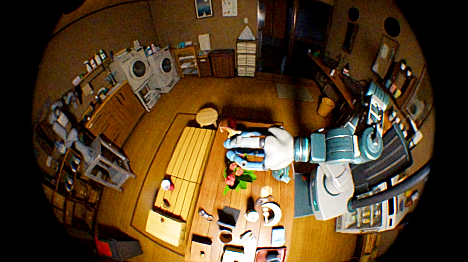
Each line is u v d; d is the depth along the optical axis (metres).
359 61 0.971
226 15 1.832
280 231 0.361
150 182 1.184
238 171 0.438
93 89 1.038
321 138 0.200
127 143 1.584
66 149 0.444
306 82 2.537
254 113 1.897
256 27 1.961
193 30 2.148
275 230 0.369
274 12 3.451
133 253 0.384
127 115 1.574
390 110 0.523
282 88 2.333
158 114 2.016
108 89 1.326
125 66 1.333
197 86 2.544
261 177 0.584
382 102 0.154
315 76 2.493
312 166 1.242
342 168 0.390
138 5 1.225
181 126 1.791
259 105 2.018
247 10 1.695
